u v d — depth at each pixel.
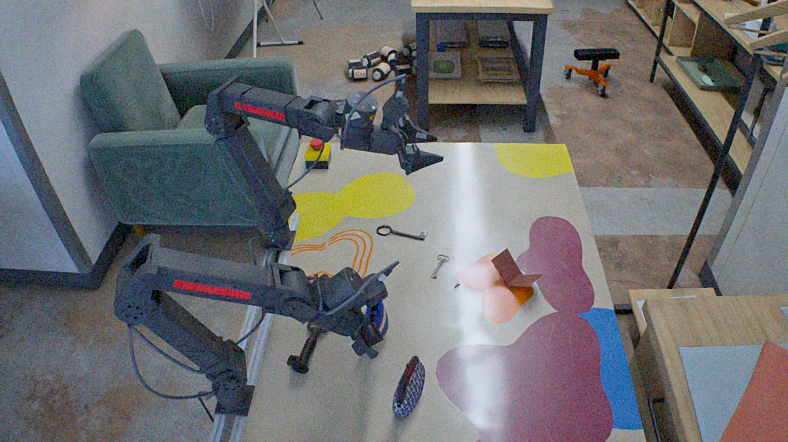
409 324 1.207
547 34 4.116
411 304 1.250
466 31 3.682
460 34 3.537
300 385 1.094
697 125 3.095
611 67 3.676
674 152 2.884
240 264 0.847
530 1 2.617
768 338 1.012
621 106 3.265
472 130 3.088
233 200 2.192
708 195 1.667
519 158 1.665
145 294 0.752
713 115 2.808
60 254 2.116
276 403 1.062
